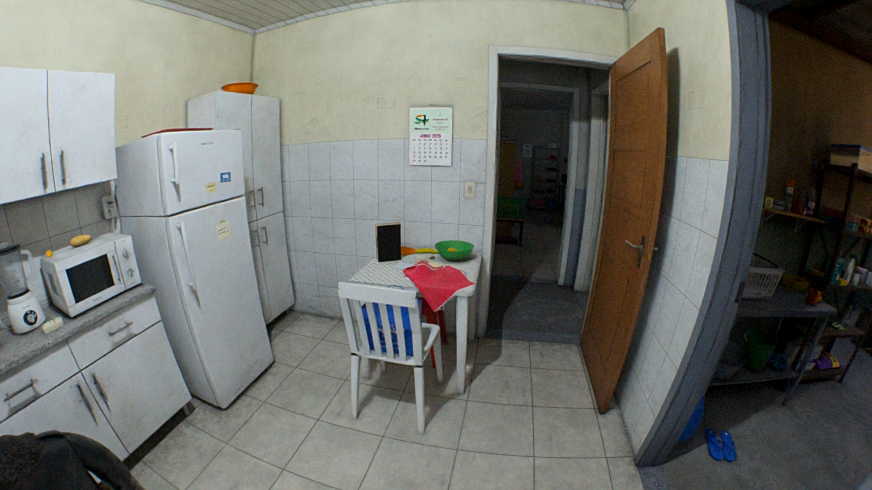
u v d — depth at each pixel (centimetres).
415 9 191.8
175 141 115.5
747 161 78.7
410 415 175.7
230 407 162.6
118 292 109.1
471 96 206.0
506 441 156.1
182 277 129.7
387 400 187.1
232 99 177.5
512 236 540.1
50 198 86.6
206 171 139.2
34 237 79.5
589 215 317.7
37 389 58.4
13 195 56.9
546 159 756.7
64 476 43.1
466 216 232.5
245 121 195.1
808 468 84.7
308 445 146.6
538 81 299.9
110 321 98.8
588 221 319.7
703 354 102.8
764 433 119.7
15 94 49.4
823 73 102.8
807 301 119.2
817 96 110.0
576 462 137.4
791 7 96.2
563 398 186.4
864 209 117.1
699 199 109.4
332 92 222.1
